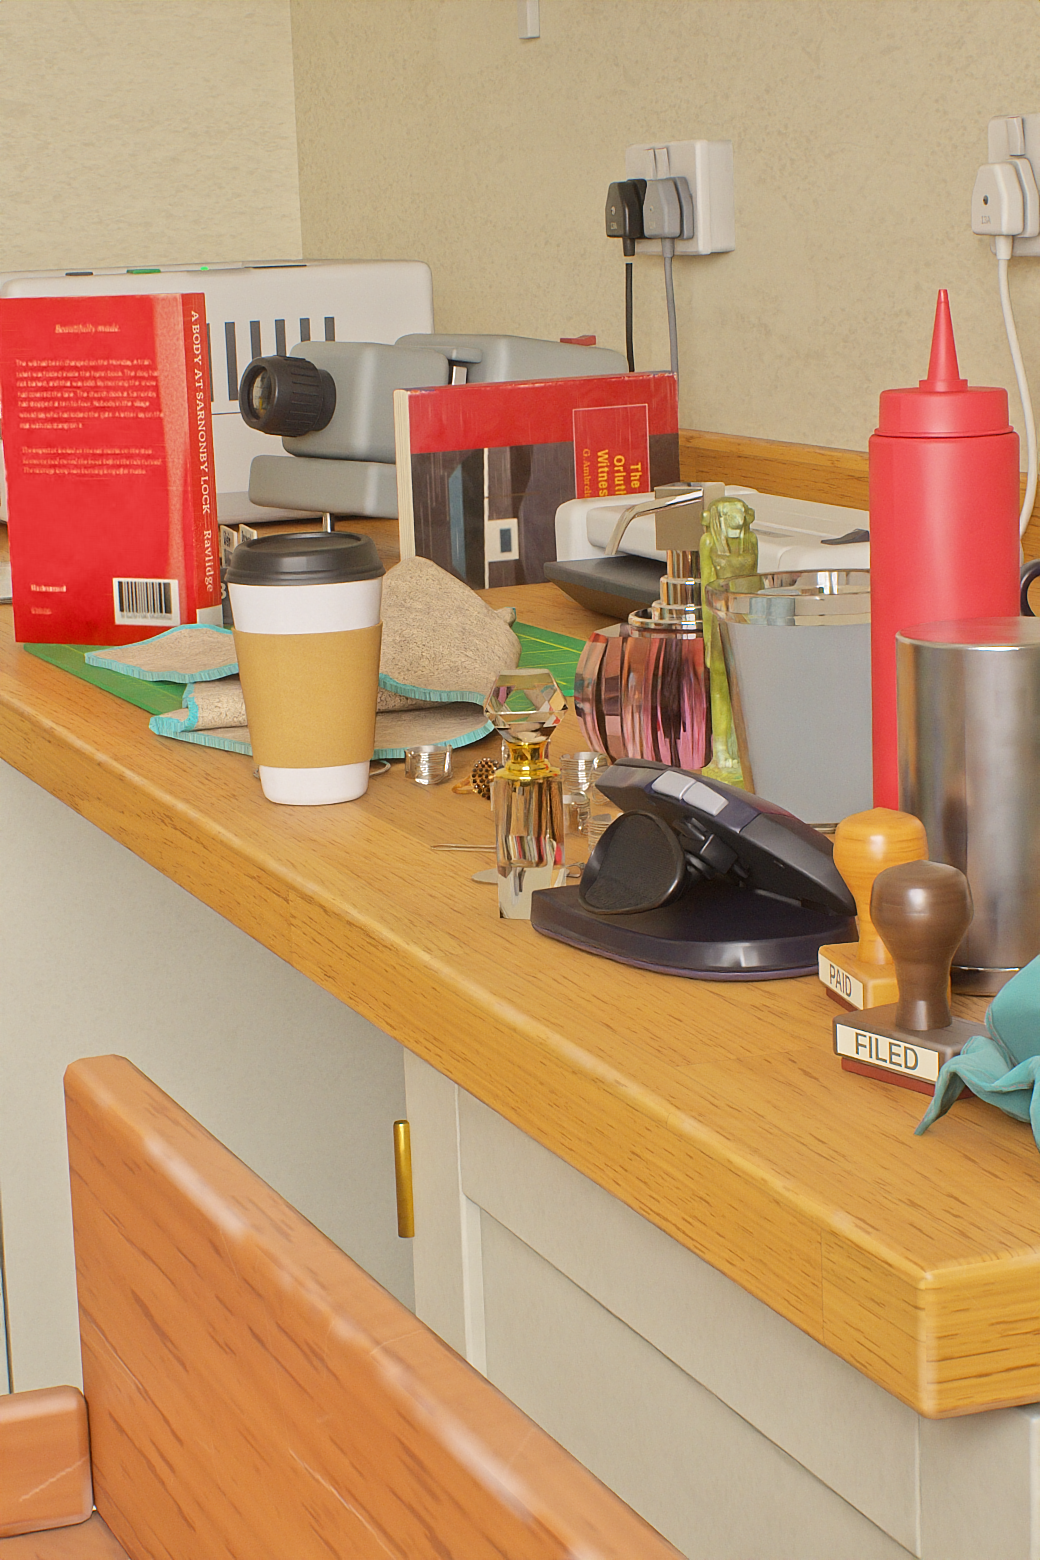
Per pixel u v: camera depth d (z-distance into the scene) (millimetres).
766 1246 835
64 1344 2180
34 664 1829
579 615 1949
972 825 991
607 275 2745
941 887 889
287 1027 2201
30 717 1655
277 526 2569
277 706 1349
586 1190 1043
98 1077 364
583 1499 241
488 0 2949
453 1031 1058
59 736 1592
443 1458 256
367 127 3311
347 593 1340
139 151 3488
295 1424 295
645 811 1070
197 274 2510
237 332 2524
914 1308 757
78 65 3452
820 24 2325
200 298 1815
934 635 1003
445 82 3078
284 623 1339
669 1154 891
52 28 3437
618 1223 1019
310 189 3514
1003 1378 763
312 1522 293
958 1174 822
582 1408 1087
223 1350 317
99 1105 357
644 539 1853
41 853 2125
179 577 1832
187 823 1366
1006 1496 788
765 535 1738
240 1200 317
